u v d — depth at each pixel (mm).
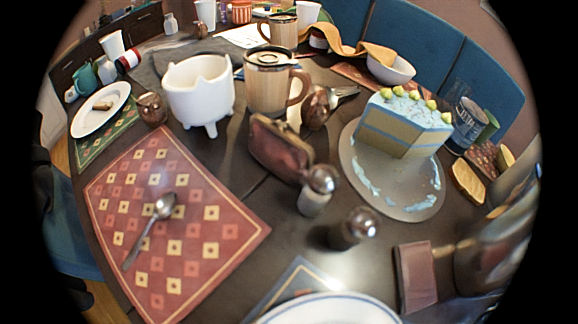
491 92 478
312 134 337
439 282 193
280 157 247
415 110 271
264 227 233
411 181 291
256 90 299
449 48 529
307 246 227
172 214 227
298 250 223
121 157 268
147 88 391
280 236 232
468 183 286
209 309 170
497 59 496
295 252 222
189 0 1717
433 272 189
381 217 255
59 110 961
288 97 337
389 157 318
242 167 286
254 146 271
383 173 296
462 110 292
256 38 589
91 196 216
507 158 333
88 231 186
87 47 946
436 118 268
